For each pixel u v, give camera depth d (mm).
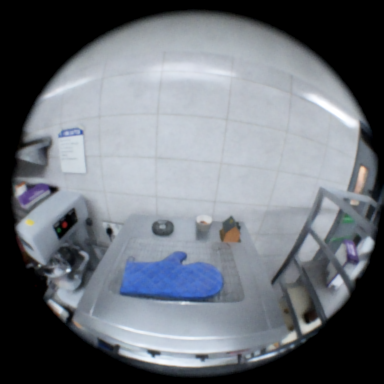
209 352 222
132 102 562
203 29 407
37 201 566
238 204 769
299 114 568
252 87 534
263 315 312
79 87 497
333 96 492
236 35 416
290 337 416
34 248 298
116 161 673
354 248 361
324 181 709
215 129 618
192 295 343
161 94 553
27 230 297
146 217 721
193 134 628
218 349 227
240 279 440
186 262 496
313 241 908
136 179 713
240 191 738
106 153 655
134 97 552
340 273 279
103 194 747
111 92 533
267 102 558
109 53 435
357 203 963
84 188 731
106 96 539
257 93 544
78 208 590
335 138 598
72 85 483
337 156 641
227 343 242
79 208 598
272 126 603
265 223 822
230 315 321
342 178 697
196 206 773
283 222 822
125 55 455
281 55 442
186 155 666
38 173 681
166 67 500
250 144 642
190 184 724
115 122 595
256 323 291
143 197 753
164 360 436
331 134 591
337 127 569
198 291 352
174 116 595
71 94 506
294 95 531
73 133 594
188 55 476
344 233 1097
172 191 739
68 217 512
